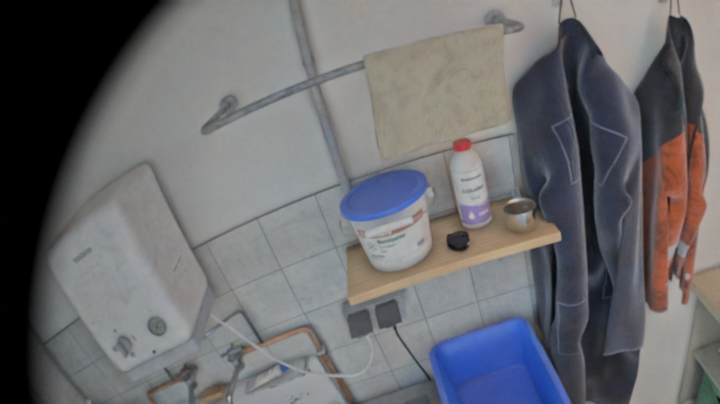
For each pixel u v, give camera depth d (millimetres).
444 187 1014
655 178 1105
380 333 1235
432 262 941
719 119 1123
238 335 974
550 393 1182
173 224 737
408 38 748
